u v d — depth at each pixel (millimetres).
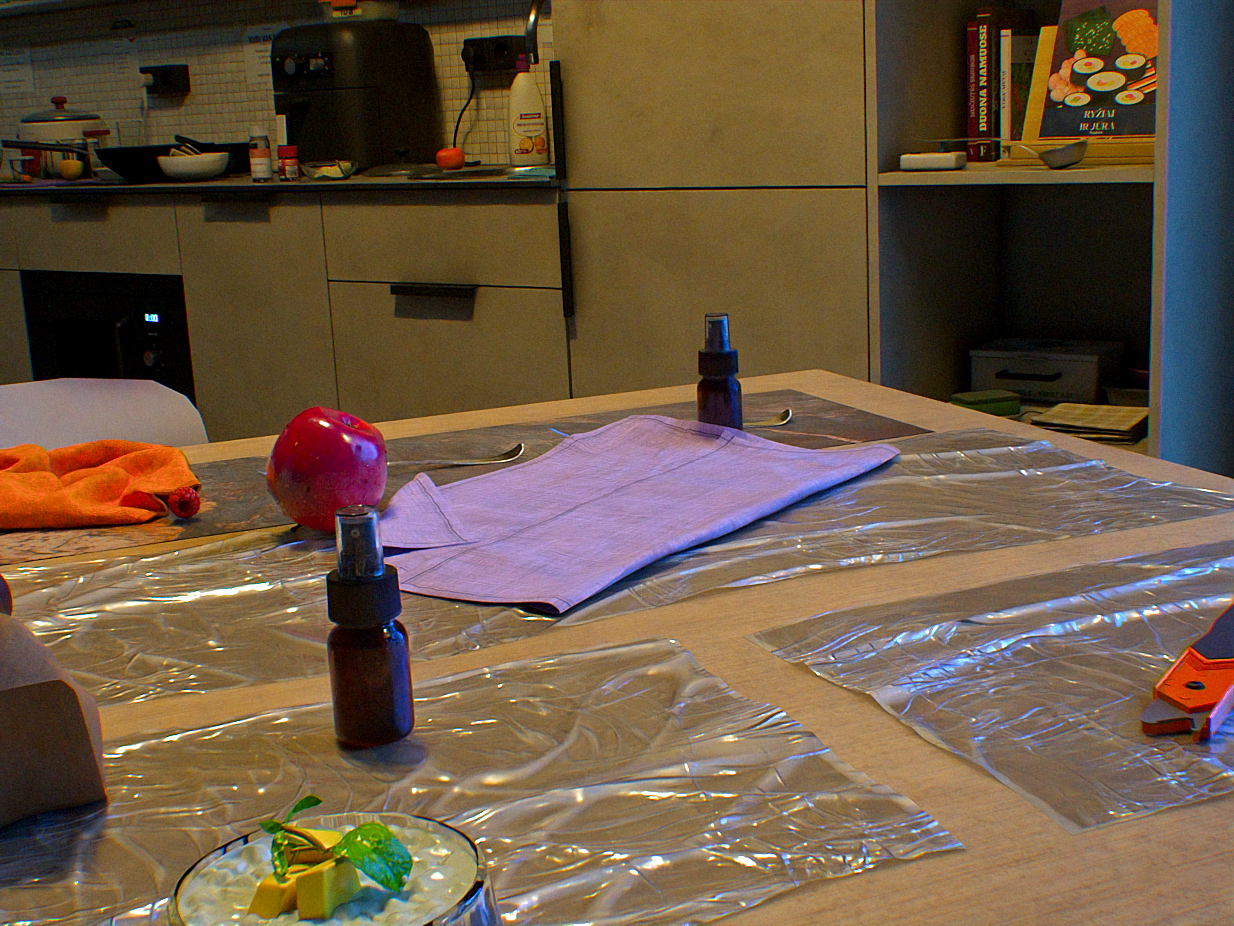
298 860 379
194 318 3456
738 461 1172
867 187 2448
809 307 2551
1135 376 2570
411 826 406
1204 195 2325
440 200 2968
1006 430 1244
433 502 1051
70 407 1357
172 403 1370
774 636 796
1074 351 2649
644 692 730
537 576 909
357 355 3182
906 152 2506
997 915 518
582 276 2808
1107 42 2426
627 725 691
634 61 2652
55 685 586
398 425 1386
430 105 3557
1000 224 2828
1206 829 570
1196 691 673
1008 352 2683
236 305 3366
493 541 981
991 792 609
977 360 2717
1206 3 2253
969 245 2729
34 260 3758
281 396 3341
